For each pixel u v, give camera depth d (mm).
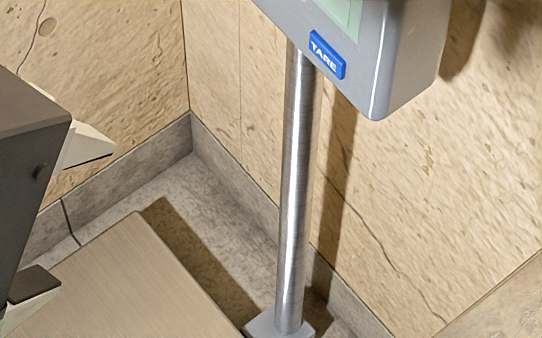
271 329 1452
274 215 1503
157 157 1576
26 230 391
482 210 1035
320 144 1257
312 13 815
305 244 1237
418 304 1288
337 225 1354
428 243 1172
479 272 1112
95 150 425
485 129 949
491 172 982
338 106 1162
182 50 1429
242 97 1369
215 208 1594
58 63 1276
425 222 1150
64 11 1215
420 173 1096
